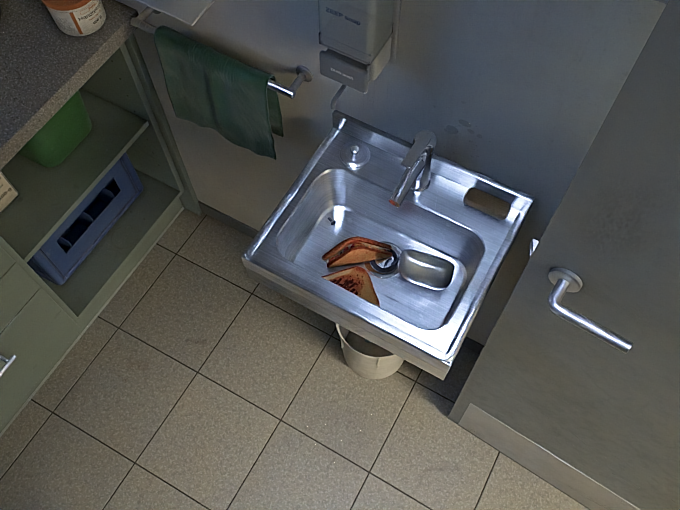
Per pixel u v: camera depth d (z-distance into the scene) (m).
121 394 2.066
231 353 2.122
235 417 2.031
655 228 0.877
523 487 1.939
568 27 0.999
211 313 2.185
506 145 1.272
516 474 1.955
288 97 1.516
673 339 1.044
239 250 2.290
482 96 1.200
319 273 1.462
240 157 1.877
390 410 2.038
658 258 0.918
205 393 2.065
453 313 1.289
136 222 2.148
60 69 1.465
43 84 1.446
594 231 0.950
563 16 0.989
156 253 2.286
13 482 1.953
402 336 1.264
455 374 2.089
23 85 1.445
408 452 1.982
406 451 1.984
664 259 0.913
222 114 1.557
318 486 1.940
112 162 1.835
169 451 1.988
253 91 1.412
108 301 2.200
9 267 1.612
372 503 1.919
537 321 1.244
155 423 2.025
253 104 1.456
